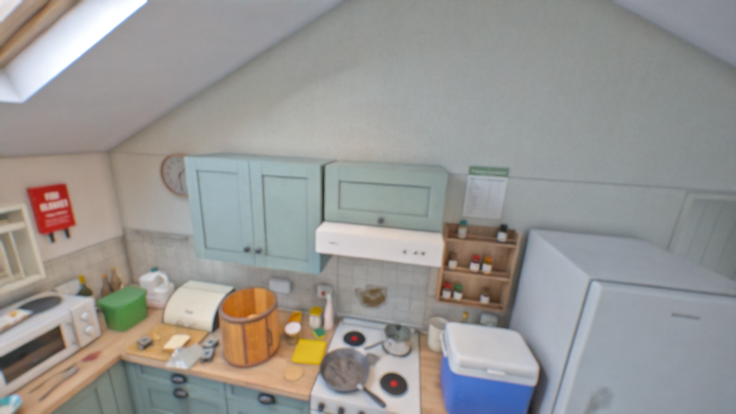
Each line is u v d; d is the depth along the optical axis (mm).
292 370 1538
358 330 1881
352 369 1555
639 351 1006
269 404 1480
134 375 1672
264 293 1746
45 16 1013
